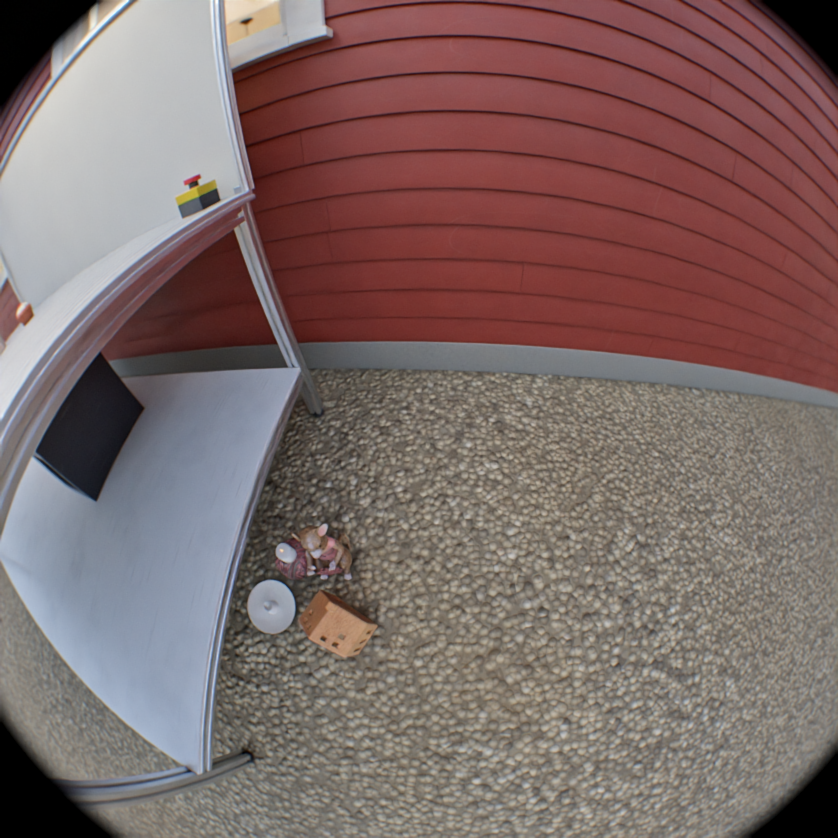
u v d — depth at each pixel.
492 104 0.474
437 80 0.439
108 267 0.323
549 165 0.578
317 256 0.823
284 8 0.230
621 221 0.650
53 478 0.576
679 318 0.845
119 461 0.638
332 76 0.419
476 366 1.121
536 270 0.817
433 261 0.831
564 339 0.991
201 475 0.618
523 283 0.851
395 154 0.596
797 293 0.584
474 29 0.320
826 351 0.692
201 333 1.069
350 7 0.264
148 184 0.412
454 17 0.297
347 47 0.362
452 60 0.393
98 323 0.228
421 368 1.150
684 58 0.221
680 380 1.047
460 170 0.618
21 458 0.121
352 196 0.686
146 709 0.248
